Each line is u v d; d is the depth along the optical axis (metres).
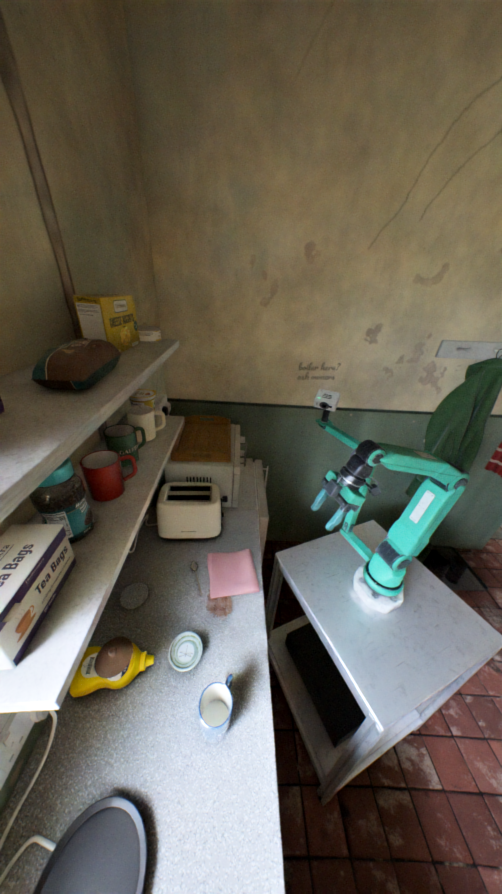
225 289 1.380
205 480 1.316
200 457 1.284
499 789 1.280
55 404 0.413
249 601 0.955
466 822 1.199
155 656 0.806
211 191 1.201
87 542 0.540
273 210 1.234
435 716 1.452
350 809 1.192
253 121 1.107
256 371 1.590
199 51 1.030
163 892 0.526
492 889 1.093
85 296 0.603
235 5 0.988
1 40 0.515
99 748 0.656
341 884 1.063
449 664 0.905
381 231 1.278
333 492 0.702
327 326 1.473
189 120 1.104
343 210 1.238
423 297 1.414
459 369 1.604
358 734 0.867
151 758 0.646
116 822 0.569
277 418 1.744
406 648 0.933
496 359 1.517
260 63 1.043
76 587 0.463
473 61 1.058
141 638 0.843
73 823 0.564
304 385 1.636
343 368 1.588
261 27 1.008
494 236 1.300
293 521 2.215
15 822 0.579
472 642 0.967
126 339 0.734
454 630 0.995
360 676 0.857
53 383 0.441
